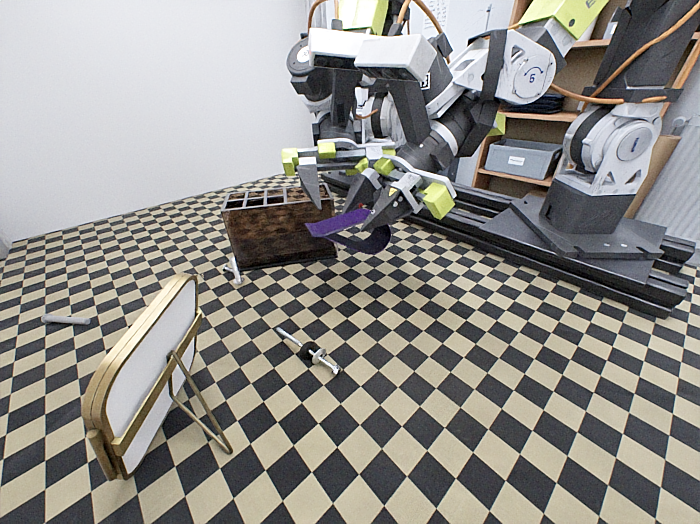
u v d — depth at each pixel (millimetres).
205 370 296
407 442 234
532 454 224
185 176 700
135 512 201
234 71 676
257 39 681
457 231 500
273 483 213
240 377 288
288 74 764
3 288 424
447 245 493
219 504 203
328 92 371
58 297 403
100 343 331
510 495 203
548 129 1837
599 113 345
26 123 498
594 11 263
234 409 261
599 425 241
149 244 524
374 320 349
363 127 613
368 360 301
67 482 217
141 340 167
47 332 347
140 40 549
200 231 563
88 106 539
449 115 322
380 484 211
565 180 409
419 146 324
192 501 205
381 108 564
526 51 274
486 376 282
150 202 673
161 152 647
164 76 595
